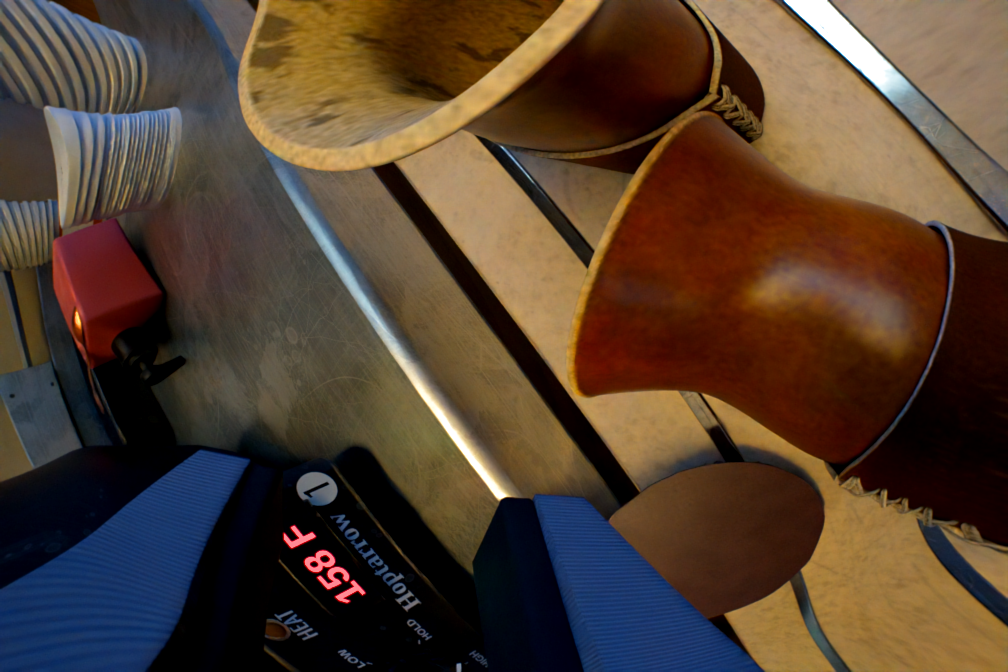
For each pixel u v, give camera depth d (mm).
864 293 76
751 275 89
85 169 207
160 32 266
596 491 209
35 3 264
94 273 293
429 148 226
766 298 89
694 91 97
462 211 227
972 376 58
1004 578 124
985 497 63
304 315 218
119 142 222
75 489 165
